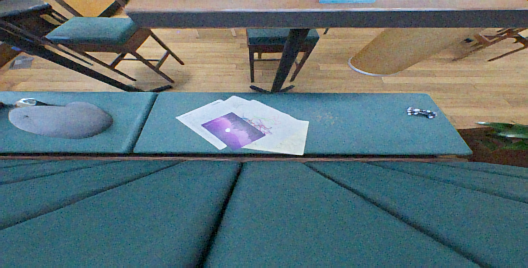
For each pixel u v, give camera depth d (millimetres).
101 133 375
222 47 1252
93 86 1024
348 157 391
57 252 73
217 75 1079
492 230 91
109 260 68
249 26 182
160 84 1033
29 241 80
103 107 416
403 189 160
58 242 79
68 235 85
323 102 426
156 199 132
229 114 402
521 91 1002
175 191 151
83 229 90
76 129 329
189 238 84
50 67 1123
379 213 110
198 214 109
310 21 175
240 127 381
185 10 160
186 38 1321
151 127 384
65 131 320
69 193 145
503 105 942
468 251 79
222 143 361
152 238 83
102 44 637
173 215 106
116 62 897
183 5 162
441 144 360
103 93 443
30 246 76
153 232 88
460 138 368
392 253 73
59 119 304
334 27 185
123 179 195
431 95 983
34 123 293
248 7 159
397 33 765
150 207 118
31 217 111
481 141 534
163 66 1129
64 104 422
